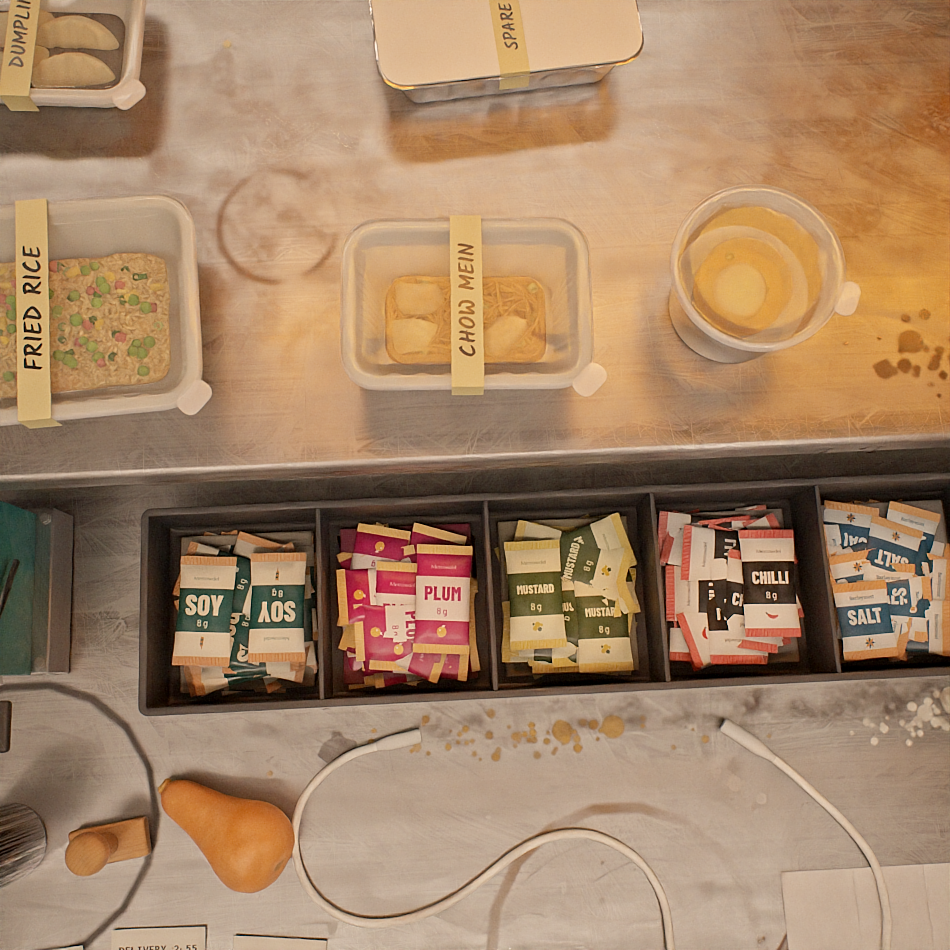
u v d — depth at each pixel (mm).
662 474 874
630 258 752
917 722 833
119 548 855
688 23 793
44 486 727
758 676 803
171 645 831
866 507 841
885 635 809
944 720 834
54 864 803
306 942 790
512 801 817
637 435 725
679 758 826
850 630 809
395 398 728
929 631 816
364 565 828
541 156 768
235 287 743
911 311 747
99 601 845
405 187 761
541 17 730
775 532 825
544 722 830
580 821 815
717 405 730
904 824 818
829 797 821
